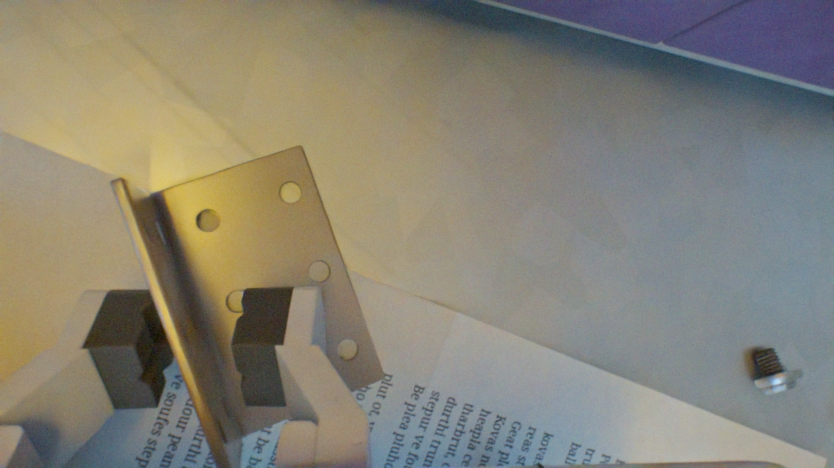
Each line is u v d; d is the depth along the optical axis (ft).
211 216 0.548
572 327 0.615
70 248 0.525
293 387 0.404
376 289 0.575
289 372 0.399
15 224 0.517
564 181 0.618
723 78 0.657
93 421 0.433
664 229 0.638
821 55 0.495
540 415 0.603
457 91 0.599
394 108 0.586
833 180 0.680
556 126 0.618
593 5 0.478
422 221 0.588
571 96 0.622
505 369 0.597
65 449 0.419
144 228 0.421
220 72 0.556
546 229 0.612
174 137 0.547
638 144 0.635
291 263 0.551
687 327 0.640
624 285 0.627
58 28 0.531
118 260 0.532
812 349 0.669
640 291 0.630
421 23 0.594
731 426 0.643
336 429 0.362
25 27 0.525
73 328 0.424
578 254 0.618
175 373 0.538
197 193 0.537
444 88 0.596
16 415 0.380
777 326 0.661
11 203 0.517
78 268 0.526
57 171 0.524
